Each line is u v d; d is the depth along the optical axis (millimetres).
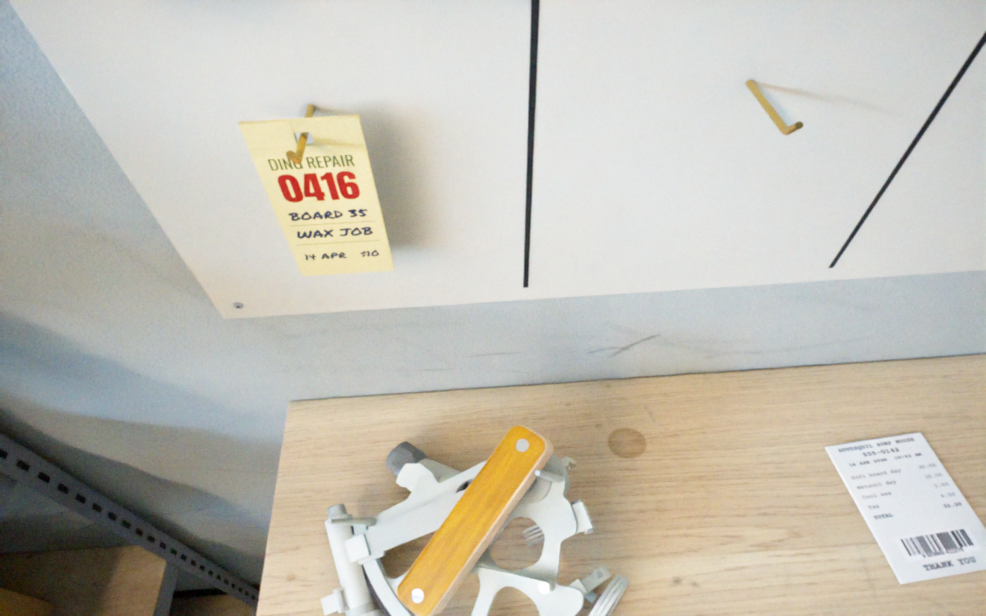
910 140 403
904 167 422
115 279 490
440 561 448
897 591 535
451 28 320
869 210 455
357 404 665
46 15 301
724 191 430
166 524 983
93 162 396
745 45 339
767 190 432
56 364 585
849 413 645
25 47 332
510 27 321
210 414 688
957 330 645
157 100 343
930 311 611
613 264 488
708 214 448
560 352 628
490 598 489
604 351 632
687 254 484
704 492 595
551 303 556
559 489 500
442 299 511
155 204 405
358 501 597
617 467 613
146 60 323
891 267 516
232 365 607
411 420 651
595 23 323
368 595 516
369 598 515
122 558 981
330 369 625
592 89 355
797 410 649
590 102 362
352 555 527
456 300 513
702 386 670
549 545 488
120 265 477
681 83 356
